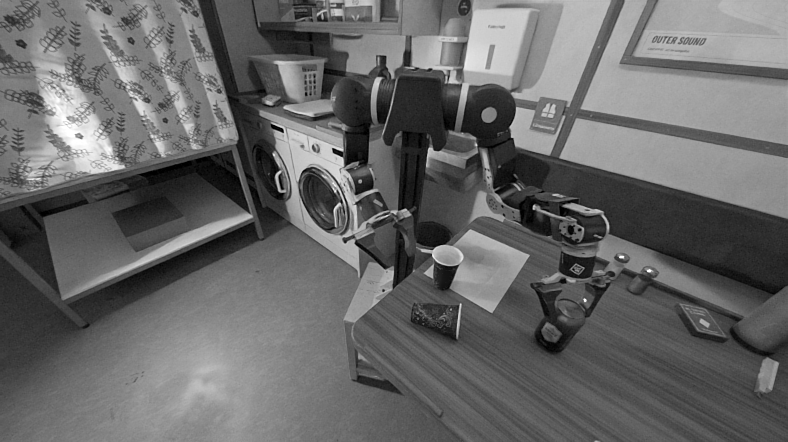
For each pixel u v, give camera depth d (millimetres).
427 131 605
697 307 692
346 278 1776
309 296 1651
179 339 1405
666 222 1047
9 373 1240
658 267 1168
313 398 1198
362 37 1666
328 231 1746
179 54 1254
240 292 1663
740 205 929
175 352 1348
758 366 587
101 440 1052
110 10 1039
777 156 831
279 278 1762
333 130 1249
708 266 1019
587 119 1111
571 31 1028
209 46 1313
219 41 1766
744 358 602
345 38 1755
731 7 764
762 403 526
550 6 1036
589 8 969
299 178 1704
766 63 766
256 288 1691
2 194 1029
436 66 1319
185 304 1581
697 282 1100
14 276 1718
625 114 1029
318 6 1594
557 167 1221
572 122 1148
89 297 1602
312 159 1588
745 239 922
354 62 1792
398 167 1576
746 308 1031
